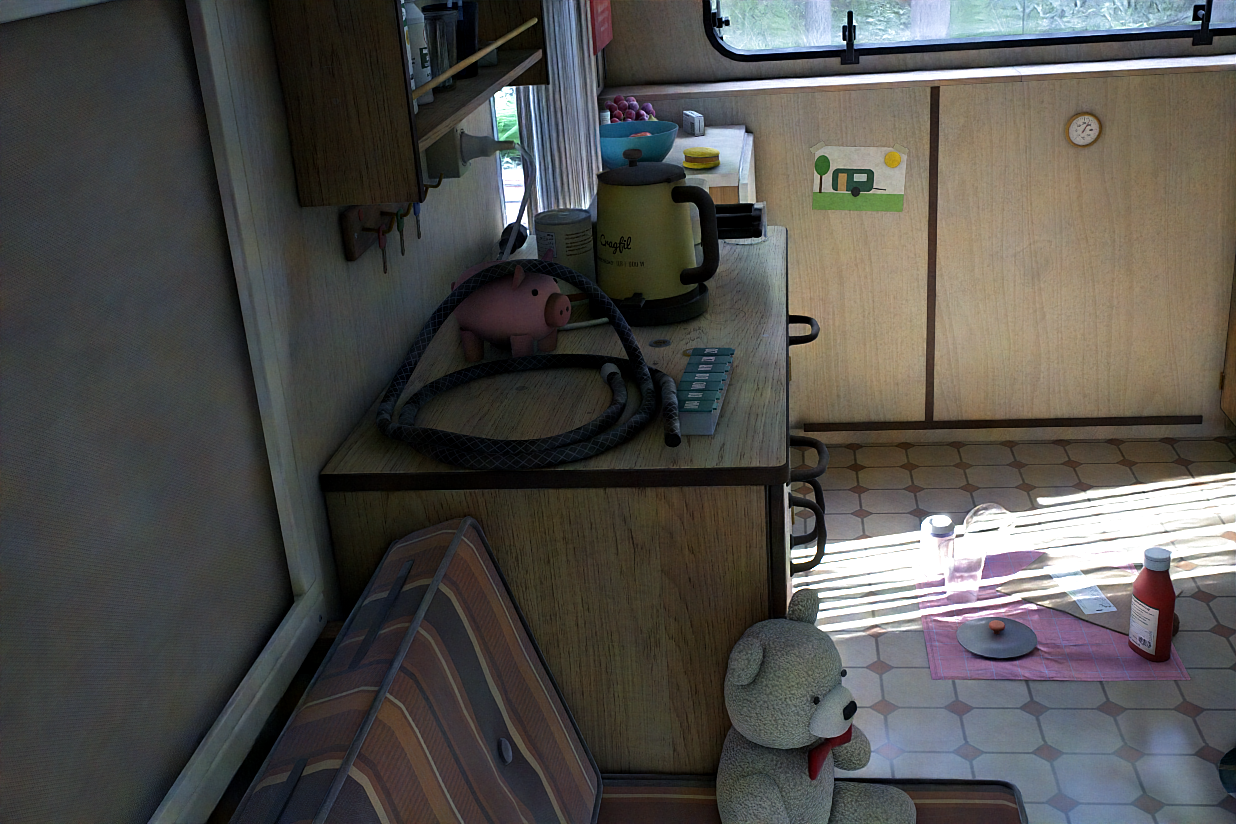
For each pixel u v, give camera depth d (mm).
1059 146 3064
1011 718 2255
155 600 836
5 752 676
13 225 693
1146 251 3132
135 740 808
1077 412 3298
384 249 1386
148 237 837
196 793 853
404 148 1204
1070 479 3087
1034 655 2424
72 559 742
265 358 977
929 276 3209
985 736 2214
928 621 2555
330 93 1193
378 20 1164
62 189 740
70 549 740
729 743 1162
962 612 2576
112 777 780
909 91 3055
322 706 932
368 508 1279
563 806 1163
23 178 703
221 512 935
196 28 913
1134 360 3233
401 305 1551
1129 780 2085
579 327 1620
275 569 1028
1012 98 3036
